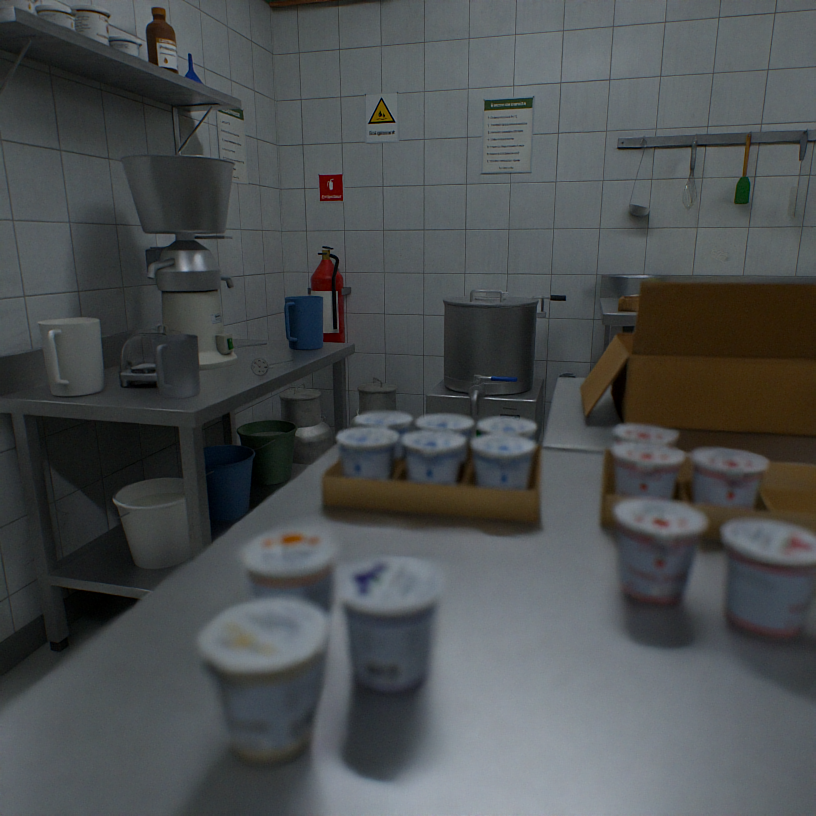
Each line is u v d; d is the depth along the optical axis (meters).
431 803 0.330
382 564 0.438
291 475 2.554
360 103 2.987
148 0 2.173
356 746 0.367
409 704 0.401
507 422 0.770
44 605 1.821
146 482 1.932
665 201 2.757
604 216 2.834
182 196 1.851
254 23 2.843
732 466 0.616
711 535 0.620
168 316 1.990
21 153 1.728
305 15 2.956
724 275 2.767
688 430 0.985
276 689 0.340
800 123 2.566
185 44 2.381
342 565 0.574
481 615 0.496
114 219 2.081
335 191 3.111
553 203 2.875
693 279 2.765
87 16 1.750
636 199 2.784
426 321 3.154
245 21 2.771
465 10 2.780
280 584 0.432
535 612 0.500
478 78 2.831
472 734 0.376
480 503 0.666
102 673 0.430
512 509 0.660
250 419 3.027
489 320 2.496
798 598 0.454
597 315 2.941
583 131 2.774
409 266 3.111
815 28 2.481
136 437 2.250
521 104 2.807
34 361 1.762
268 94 3.003
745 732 0.377
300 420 2.887
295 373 2.021
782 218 2.660
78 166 1.922
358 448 0.686
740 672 0.430
